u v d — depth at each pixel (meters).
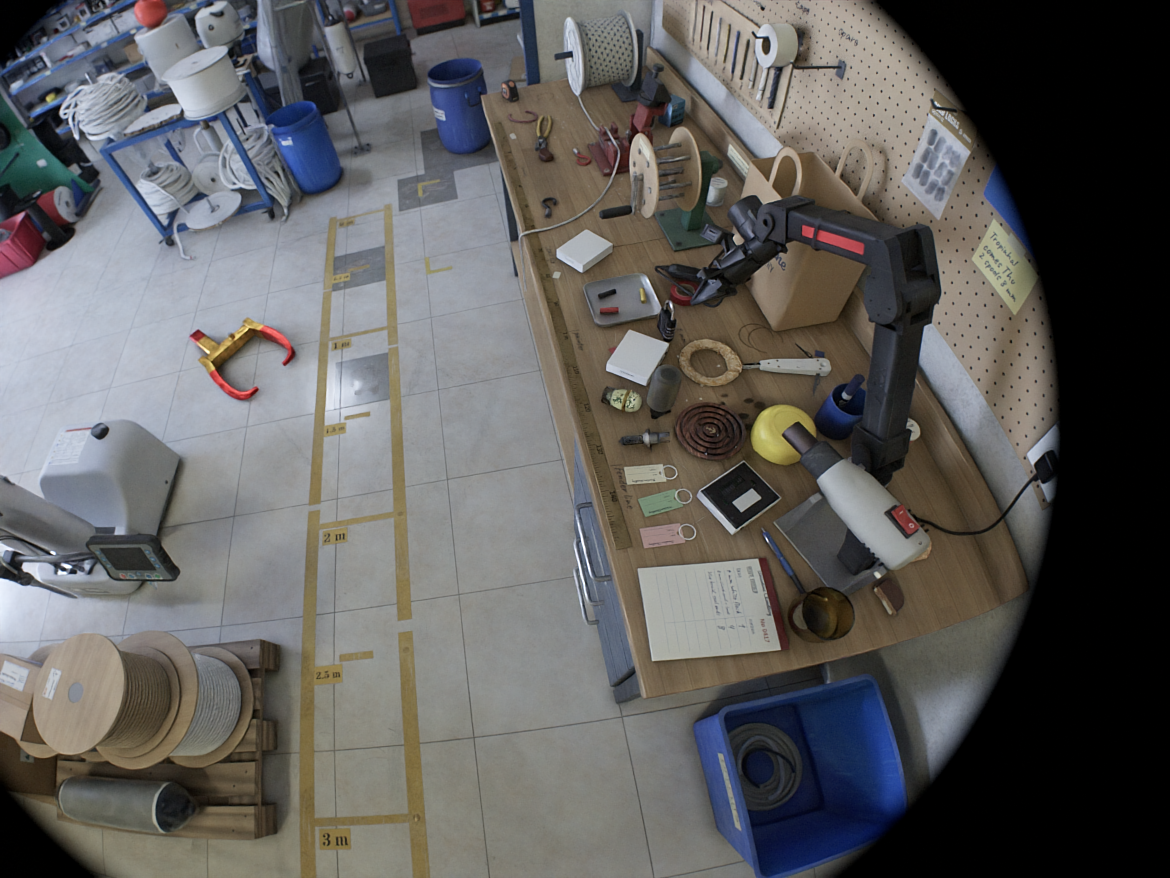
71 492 1.929
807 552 0.802
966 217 0.664
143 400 2.534
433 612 1.727
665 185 1.086
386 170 3.275
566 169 1.475
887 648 1.077
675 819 1.289
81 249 3.554
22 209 3.338
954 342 0.754
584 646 1.587
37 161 3.570
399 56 3.660
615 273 1.214
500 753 1.464
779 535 0.829
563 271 1.248
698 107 1.464
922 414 0.850
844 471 0.696
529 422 2.062
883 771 0.951
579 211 1.360
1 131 3.204
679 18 1.431
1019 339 0.611
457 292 2.539
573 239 1.262
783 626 0.747
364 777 1.484
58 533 1.641
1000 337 0.651
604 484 0.933
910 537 0.623
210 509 2.107
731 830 1.076
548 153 1.500
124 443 1.951
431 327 2.441
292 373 2.440
